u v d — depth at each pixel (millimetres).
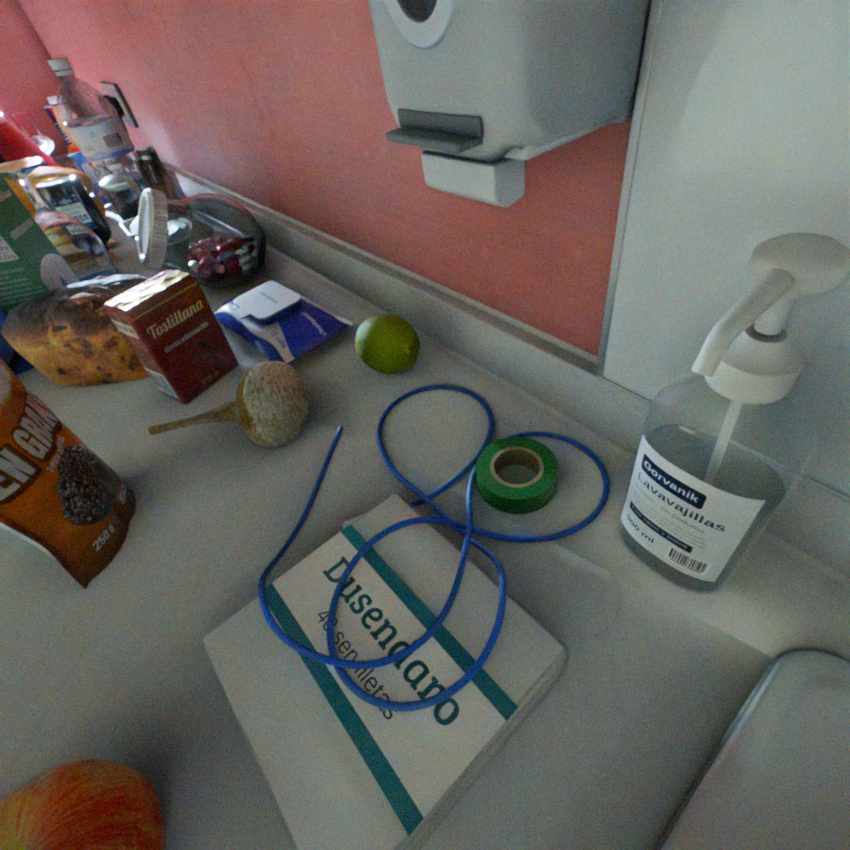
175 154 1026
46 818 200
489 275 424
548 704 260
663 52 219
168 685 296
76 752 277
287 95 531
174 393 494
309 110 512
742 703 249
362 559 300
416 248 491
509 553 330
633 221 273
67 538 339
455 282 470
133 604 341
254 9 493
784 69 192
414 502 367
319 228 650
